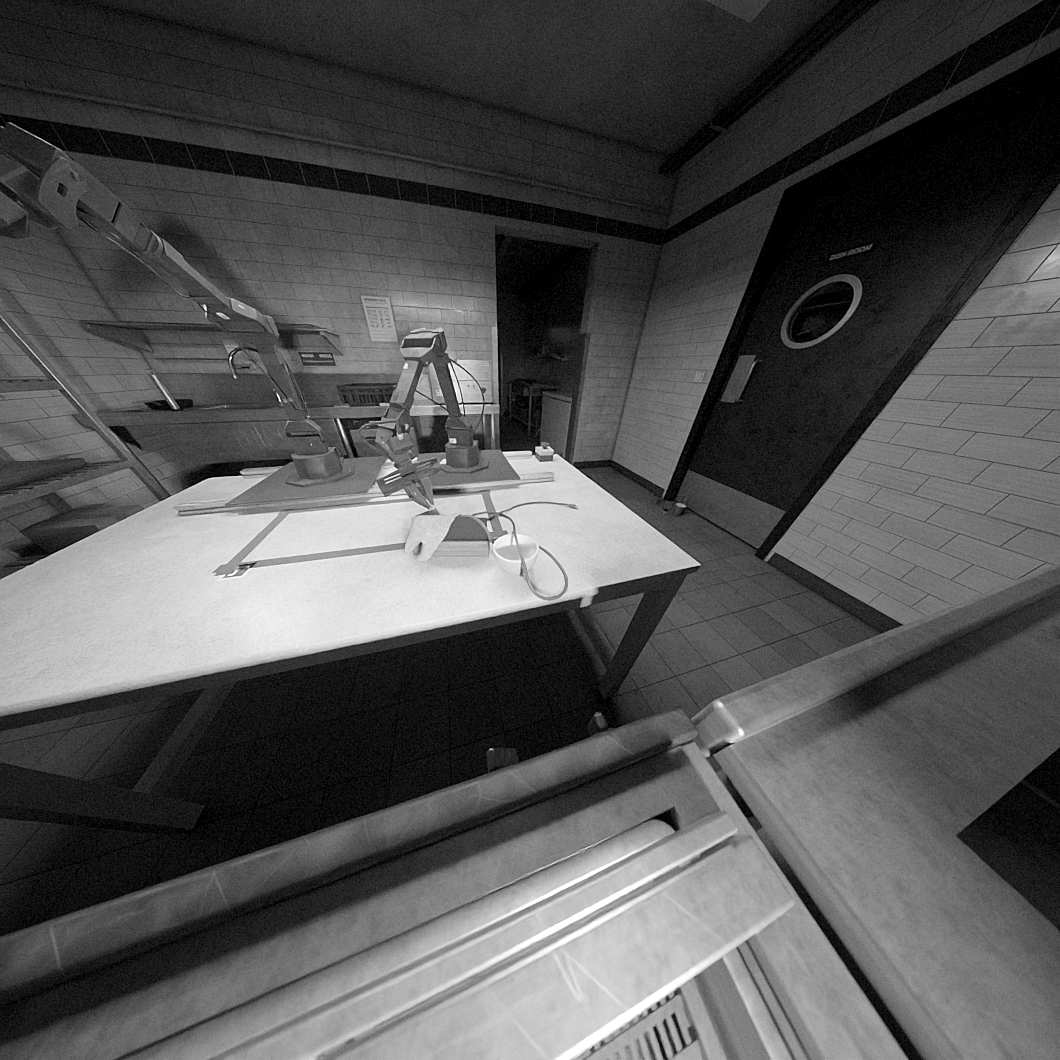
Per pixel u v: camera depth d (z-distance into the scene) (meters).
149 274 1.579
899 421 1.140
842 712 0.228
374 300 1.929
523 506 0.769
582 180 1.851
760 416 1.736
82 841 0.652
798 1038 0.124
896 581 1.207
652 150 1.848
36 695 0.304
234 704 0.942
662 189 1.991
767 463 1.734
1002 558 0.948
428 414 1.892
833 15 1.037
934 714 0.227
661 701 0.991
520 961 0.128
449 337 2.191
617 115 1.599
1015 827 0.315
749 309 1.667
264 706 0.940
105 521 1.183
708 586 1.539
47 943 0.132
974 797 0.181
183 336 1.770
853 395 1.311
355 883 0.162
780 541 1.657
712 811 0.193
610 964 0.127
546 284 4.557
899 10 0.984
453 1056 0.108
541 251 3.538
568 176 1.822
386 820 0.176
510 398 6.002
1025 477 0.888
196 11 1.136
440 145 1.597
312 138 1.449
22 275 1.265
